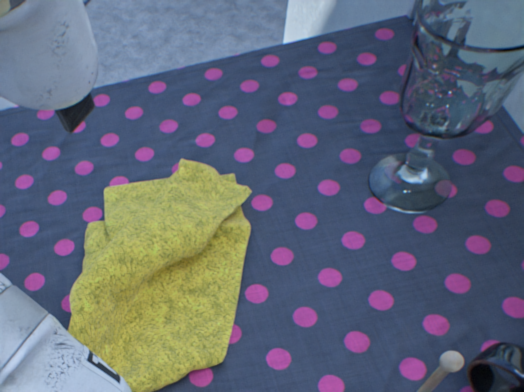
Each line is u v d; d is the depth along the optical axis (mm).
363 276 455
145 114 578
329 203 494
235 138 545
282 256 474
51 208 534
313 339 435
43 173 557
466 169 492
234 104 568
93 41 221
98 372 233
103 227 502
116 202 519
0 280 220
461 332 421
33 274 500
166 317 455
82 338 412
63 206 533
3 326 204
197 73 597
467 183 485
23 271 503
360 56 577
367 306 442
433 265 451
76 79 220
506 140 501
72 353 229
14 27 188
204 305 457
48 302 484
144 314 458
